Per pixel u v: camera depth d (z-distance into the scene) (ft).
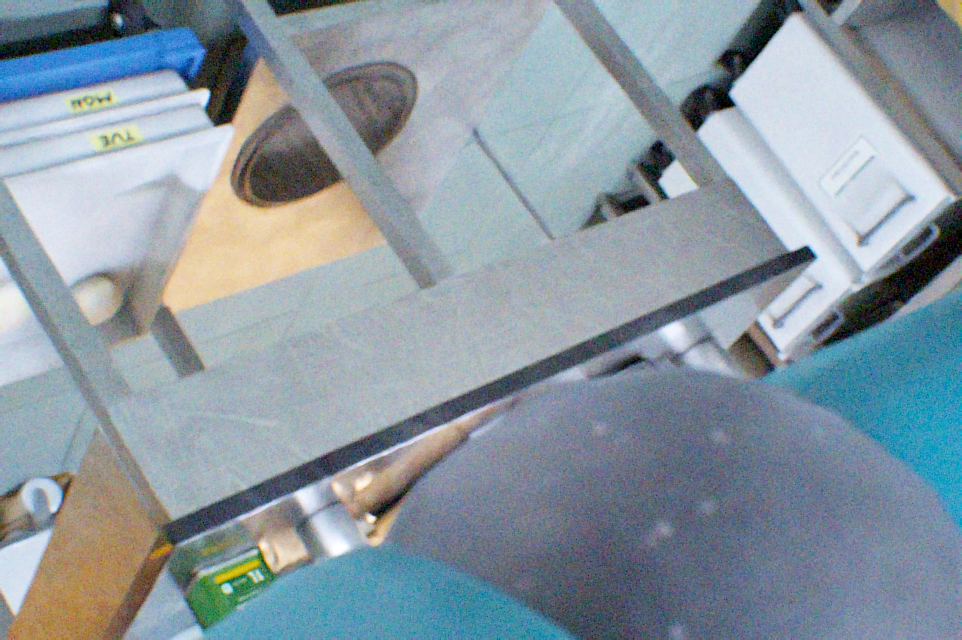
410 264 6.318
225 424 5.396
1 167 6.155
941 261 13.841
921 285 14.086
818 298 12.294
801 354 14.173
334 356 5.776
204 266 8.262
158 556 5.099
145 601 5.330
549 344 6.286
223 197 7.691
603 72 11.366
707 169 7.406
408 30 7.340
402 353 5.925
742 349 13.601
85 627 6.044
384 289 12.589
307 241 8.800
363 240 9.297
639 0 10.631
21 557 11.057
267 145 7.453
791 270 7.137
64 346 5.343
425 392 5.862
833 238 12.280
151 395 5.336
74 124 6.400
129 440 5.197
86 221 7.122
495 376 6.060
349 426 5.618
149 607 5.428
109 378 5.308
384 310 6.013
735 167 12.578
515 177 12.161
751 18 12.262
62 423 10.989
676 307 6.645
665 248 6.937
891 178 11.416
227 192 7.670
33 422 10.667
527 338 6.253
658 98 7.566
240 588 5.449
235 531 5.239
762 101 12.158
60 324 5.351
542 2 7.950
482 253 13.296
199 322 10.881
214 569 5.438
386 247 11.793
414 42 7.482
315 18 6.851
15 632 6.750
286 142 7.547
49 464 11.524
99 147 6.426
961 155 11.468
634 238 6.887
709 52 12.360
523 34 8.144
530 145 11.753
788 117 12.001
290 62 6.601
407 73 7.701
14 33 6.853
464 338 6.107
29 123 6.352
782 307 12.620
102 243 7.398
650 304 6.682
